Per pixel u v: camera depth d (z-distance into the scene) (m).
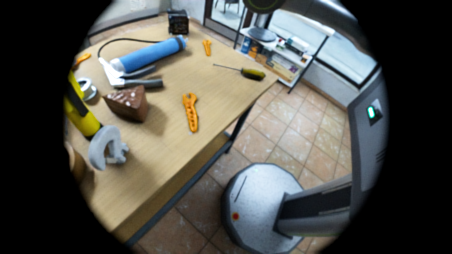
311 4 0.269
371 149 0.243
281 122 1.632
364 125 0.296
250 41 2.014
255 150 1.349
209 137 0.388
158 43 0.514
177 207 0.953
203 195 1.036
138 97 0.340
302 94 2.053
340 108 2.070
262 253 0.679
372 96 0.306
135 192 0.275
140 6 2.321
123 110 0.344
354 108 0.367
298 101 1.932
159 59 0.548
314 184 1.251
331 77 1.931
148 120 0.381
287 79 1.917
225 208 0.817
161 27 0.721
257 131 1.487
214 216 0.966
